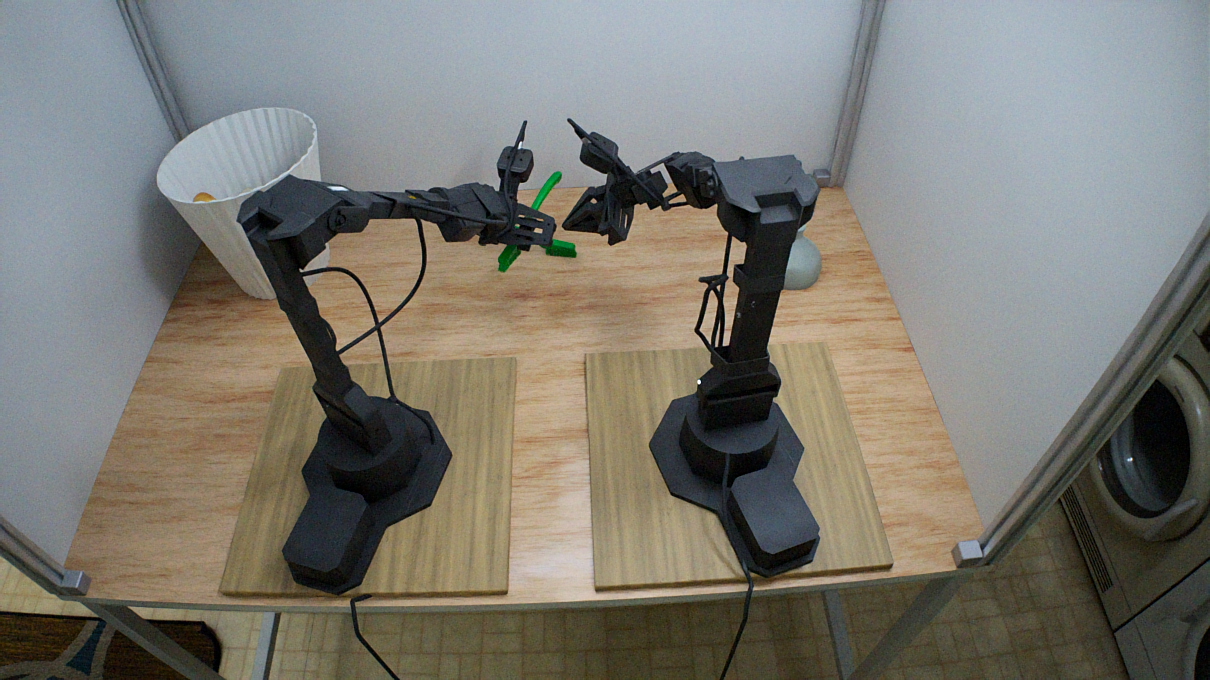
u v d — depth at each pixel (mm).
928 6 1006
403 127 1340
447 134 1358
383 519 950
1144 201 605
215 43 1177
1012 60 805
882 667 1260
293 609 900
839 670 1452
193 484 1012
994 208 884
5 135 827
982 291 930
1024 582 1758
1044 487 752
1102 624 1661
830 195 1439
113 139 1086
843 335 1185
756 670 1650
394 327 1218
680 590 903
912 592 1762
